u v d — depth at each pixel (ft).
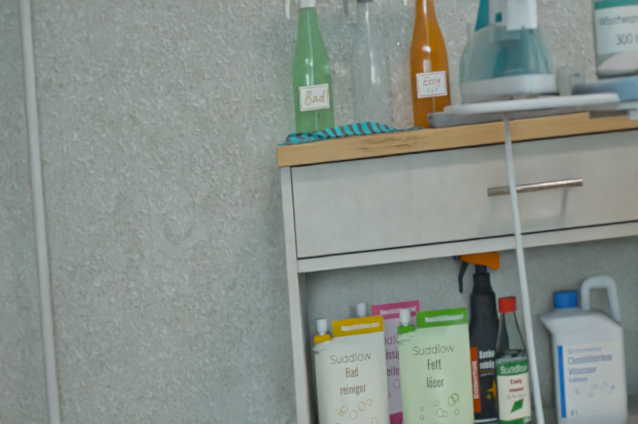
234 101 10.459
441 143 9.154
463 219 9.227
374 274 10.460
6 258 10.521
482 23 6.293
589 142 9.199
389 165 9.222
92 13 10.451
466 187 9.220
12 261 10.521
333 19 10.429
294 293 9.258
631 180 9.204
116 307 10.521
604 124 9.135
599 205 9.212
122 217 10.498
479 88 5.877
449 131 9.151
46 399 10.552
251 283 10.502
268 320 10.509
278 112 10.457
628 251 10.429
